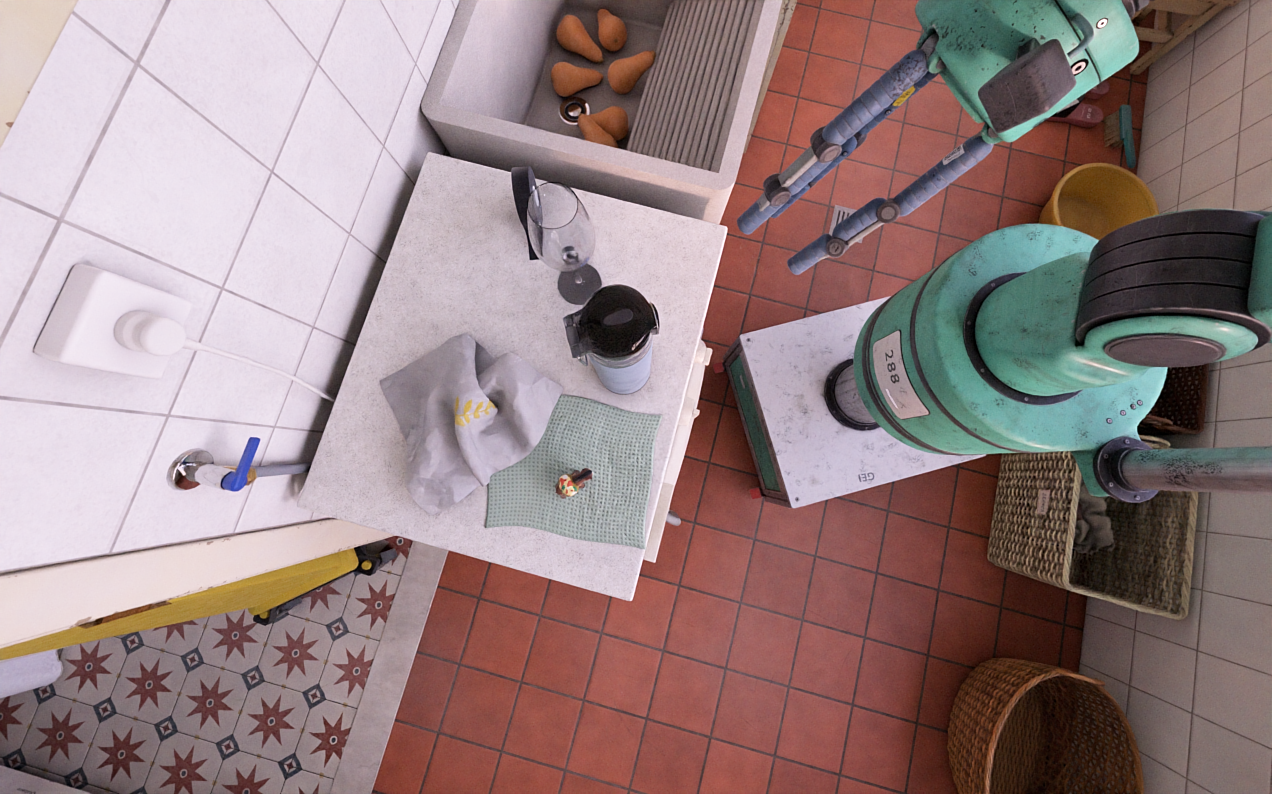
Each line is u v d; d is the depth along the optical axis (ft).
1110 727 4.116
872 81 5.775
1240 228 1.432
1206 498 4.080
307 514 2.534
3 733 4.633
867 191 5.552
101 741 4.626
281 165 1.847
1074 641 4.803
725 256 5.421
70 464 1.420
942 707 4.703
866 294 5.358
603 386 2.357
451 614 4.818
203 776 4.582
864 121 0.937
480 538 2.242
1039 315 1.944
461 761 4.612
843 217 5.492
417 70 2.471
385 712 4.664
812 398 4.106
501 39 3.009
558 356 2.379
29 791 4.271
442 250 2.463
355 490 2.274
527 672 4.737
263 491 2.190
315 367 2.309
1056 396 2.162
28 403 1.288
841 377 3.975
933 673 4.751
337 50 1.960
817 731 4.665
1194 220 1.484
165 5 1.356
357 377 2.359
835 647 4.785
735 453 5.079
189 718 4.660
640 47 3.757
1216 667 3.725
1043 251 2.275
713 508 4.989
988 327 2.115
